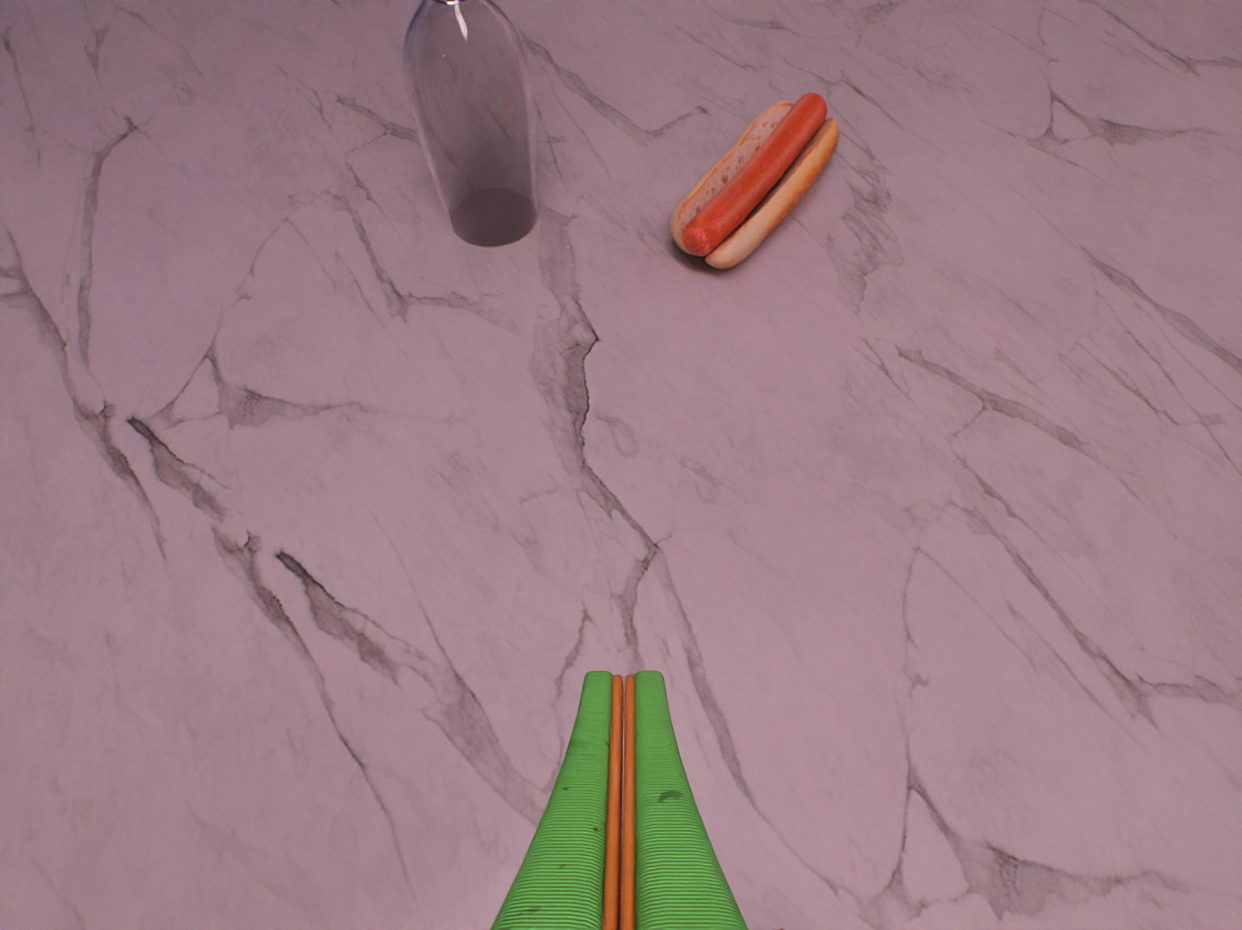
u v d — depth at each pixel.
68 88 0.525
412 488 0.372
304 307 0.428
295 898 0.289
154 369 0.409
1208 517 0.359
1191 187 0.465
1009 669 0.327
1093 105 0.502
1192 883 0.287
